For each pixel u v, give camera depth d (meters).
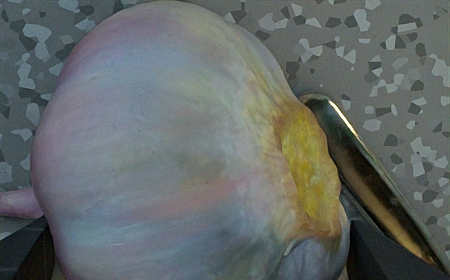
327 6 0.209
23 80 0.212
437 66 0.214
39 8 0.207
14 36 0.209
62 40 0.210
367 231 0.195
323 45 0.212
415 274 0.179
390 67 0.214
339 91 0.215
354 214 0.225
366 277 0.190
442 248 0.228
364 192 0.220
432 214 0.226
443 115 0.218
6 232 0.224
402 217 0.221
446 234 0.227
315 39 0.211
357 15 0.210
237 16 0.209
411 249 0.222
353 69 0.214
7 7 0.207
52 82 0.213
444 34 0.212
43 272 0.195
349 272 0.202
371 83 0.215
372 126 0.218
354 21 0.210
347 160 0.218
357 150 0.217
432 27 0.211
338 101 0.216
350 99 0.216
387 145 0.220
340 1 0.209
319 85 0.215
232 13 0.209
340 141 0.217
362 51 0.213
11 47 0.210
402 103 0.217
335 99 0.216
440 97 0.216
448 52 0.213
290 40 0.211
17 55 0.211
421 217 0.226
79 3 0.207
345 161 0.218
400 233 0.222
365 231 0.195
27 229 0.193
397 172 0.222
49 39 0.210
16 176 0.220
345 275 0.230
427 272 0.180
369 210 0.221
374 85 0.215
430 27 0.211
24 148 0.217
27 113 0.215
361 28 0.211
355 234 0.197
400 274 0.179
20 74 0.212
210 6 0.208
